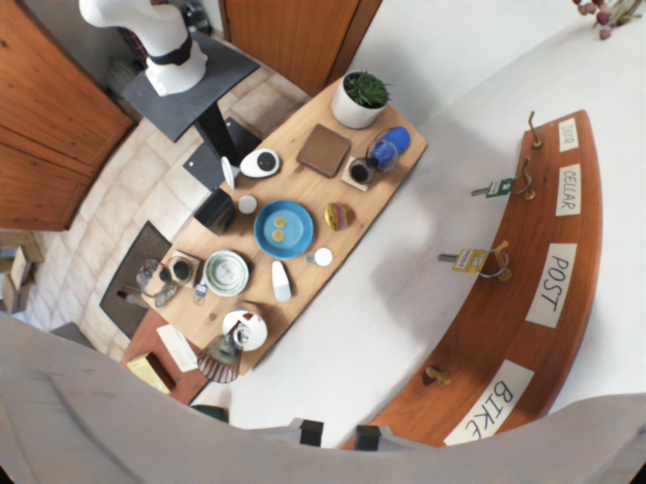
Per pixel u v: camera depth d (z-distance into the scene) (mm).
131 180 1016
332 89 482
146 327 628
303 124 462
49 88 277
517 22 249
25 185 375
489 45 385
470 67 507
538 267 97
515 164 195
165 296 364
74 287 855
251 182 433
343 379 209
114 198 981
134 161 1020
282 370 337
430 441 77
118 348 929
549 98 169
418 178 477
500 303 110
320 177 467
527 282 99
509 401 60
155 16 189
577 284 63
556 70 163
